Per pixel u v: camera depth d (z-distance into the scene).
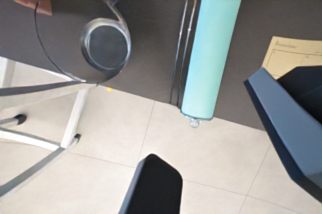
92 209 1.423
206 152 1.311
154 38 0.263
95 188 1.375
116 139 1.272
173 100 0.288
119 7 0.252
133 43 0.265
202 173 1.357
